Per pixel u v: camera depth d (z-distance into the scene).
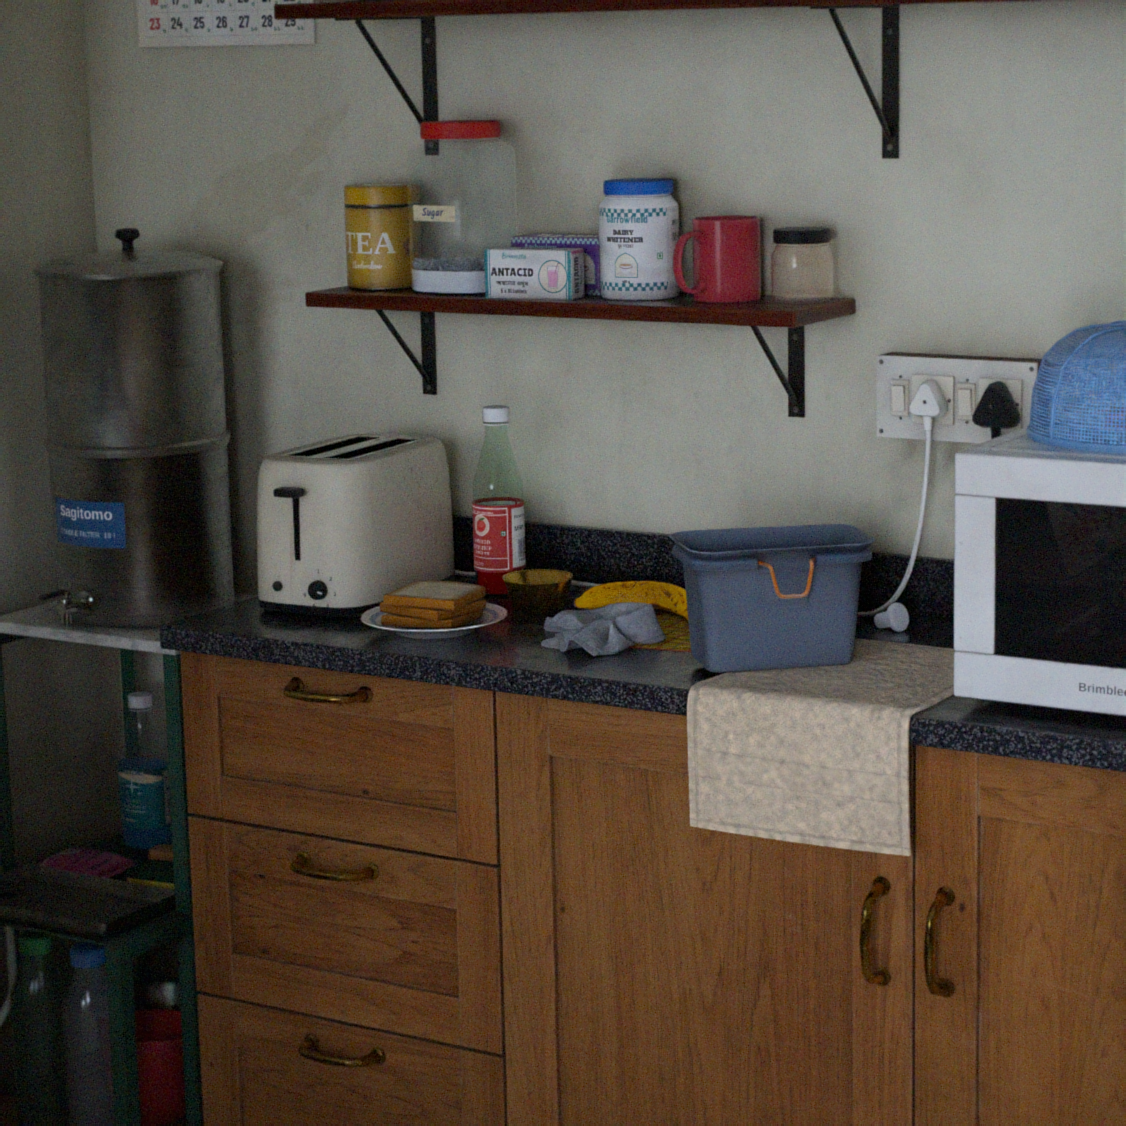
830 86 3.253
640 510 3.493
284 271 3.727
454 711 3.162
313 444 3.474
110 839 3.951
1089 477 2.723
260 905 3.379
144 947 3.531
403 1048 3.288
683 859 3.040
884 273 3.257
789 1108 3.023
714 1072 3.067
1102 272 3.115
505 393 3.571
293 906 3.351
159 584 3.614
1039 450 2.784
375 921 3.287
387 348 3.658
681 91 3.359
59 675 3.901
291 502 3.338
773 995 3.009
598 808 3.089
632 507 3.499
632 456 3.486
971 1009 2.873
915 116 3.202
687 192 3.379
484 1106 3.238
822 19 3.243
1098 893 2.783
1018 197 3.152
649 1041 3.107
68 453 3.598
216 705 3.351
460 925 3.210
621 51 3.393
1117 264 3.104
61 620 3.596
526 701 3.106
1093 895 2.786
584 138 3.443
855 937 2.932
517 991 3.183
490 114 3.510
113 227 3.873
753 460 3.394
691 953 3.056
